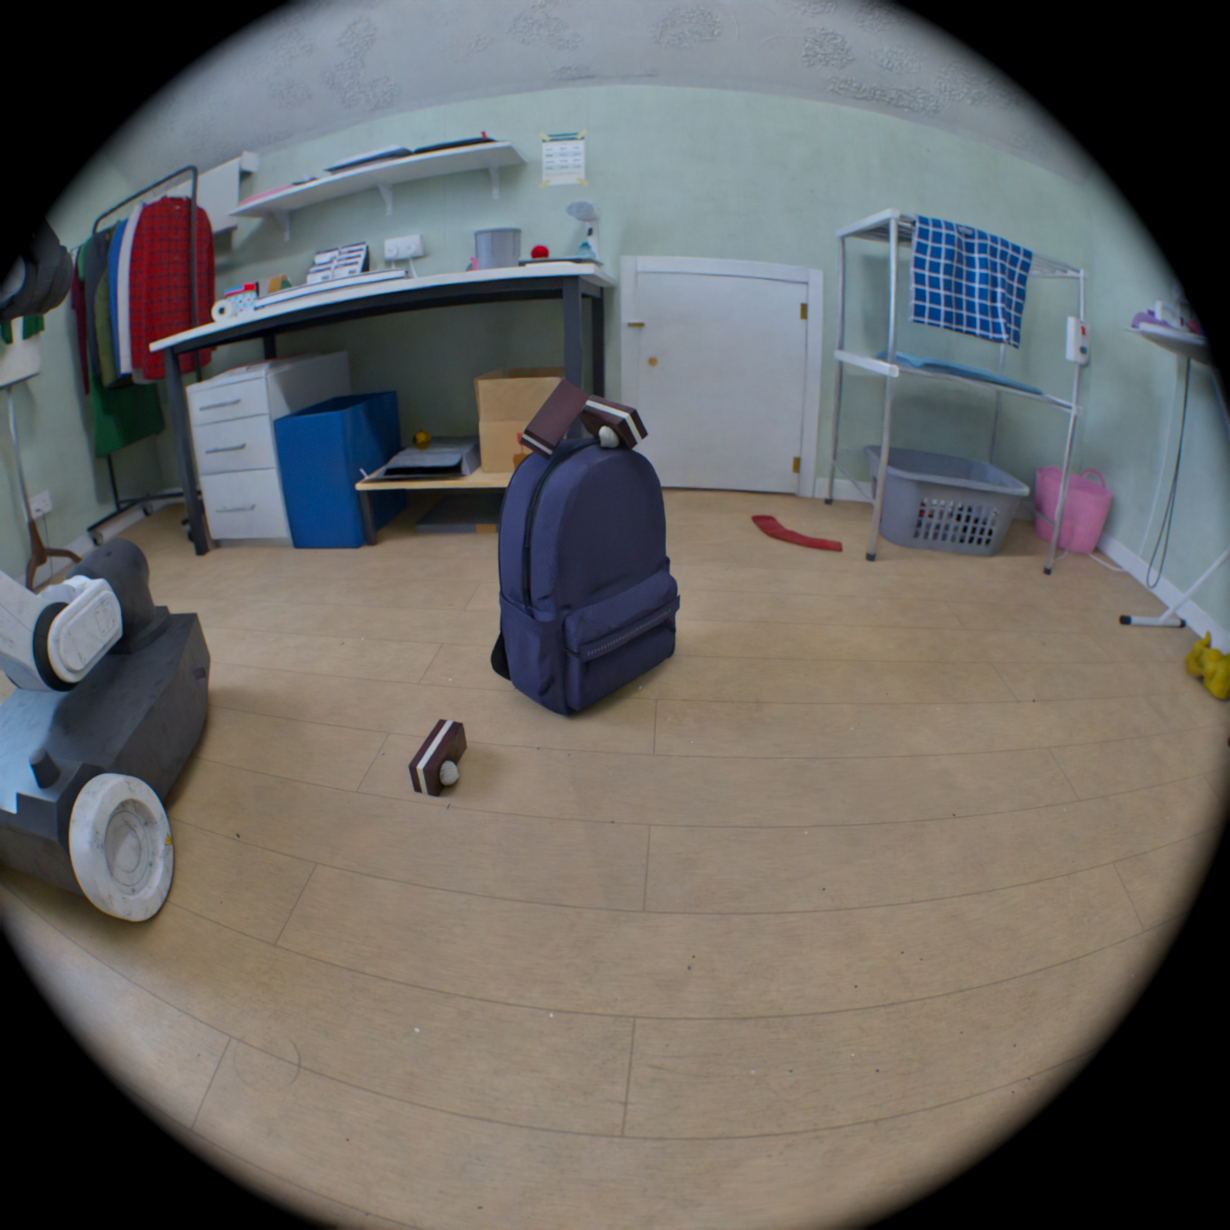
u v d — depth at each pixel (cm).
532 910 67.8
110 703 73.7
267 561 169.5
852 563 160.0
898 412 196.3
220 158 165.2
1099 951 47.0
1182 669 100.5
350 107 156.6
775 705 104.2
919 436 198.9
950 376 134.9
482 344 204.3
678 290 187.2
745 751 93.7
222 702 104.4
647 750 94.9
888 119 143.0
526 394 157.8
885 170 154.1
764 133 155.7
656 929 64.9
